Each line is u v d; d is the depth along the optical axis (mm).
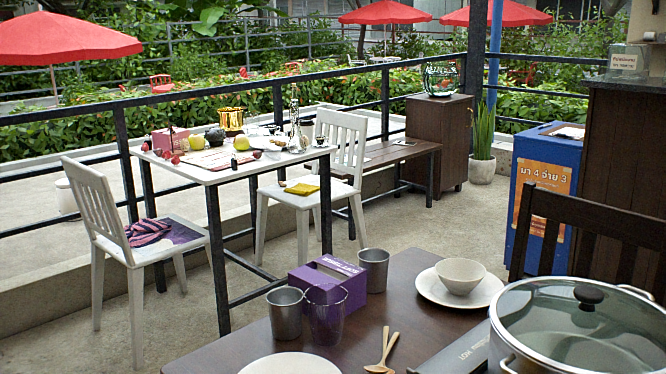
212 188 2153
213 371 1016
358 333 1121
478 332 950
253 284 2855
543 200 1555
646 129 2244
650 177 2275
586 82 2299
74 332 2474
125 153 2678
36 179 4653
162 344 2373
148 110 5903
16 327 2467
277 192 2882
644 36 3409
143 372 2196
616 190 2388
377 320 1164
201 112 6290
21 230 2437
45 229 3614
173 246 2273
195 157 2388
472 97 3889
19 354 2327
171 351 2324
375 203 3936
